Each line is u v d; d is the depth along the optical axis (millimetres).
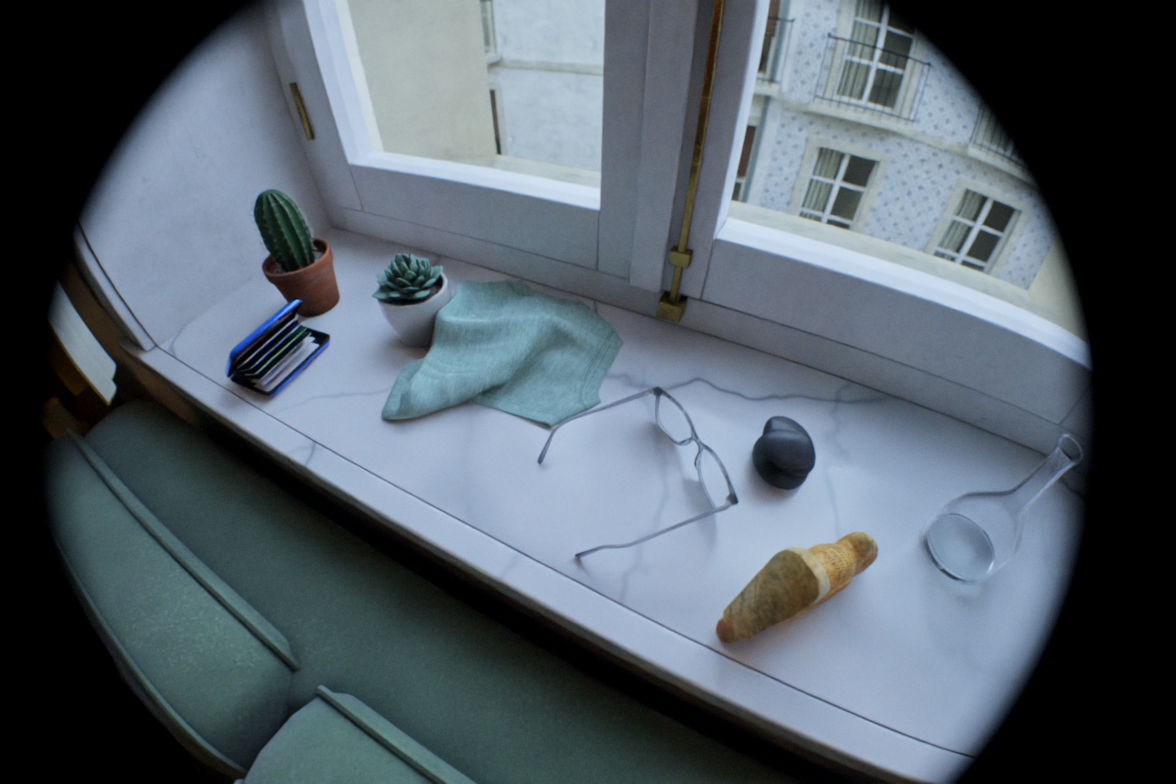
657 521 394
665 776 337
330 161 637
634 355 528
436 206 605
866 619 333
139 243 499
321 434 464
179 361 550
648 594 354
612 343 537
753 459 414
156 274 534
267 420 478
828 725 288
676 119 382
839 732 285
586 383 499
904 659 311
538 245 570
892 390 475
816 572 265
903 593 344
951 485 405
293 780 295
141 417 601
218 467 542
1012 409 413
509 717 367
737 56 332
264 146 597
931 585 346
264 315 601
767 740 445
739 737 489
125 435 574
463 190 564
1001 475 409
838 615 337
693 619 341
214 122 520
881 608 337
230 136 548
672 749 352
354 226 727
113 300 497
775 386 492
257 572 449
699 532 386
